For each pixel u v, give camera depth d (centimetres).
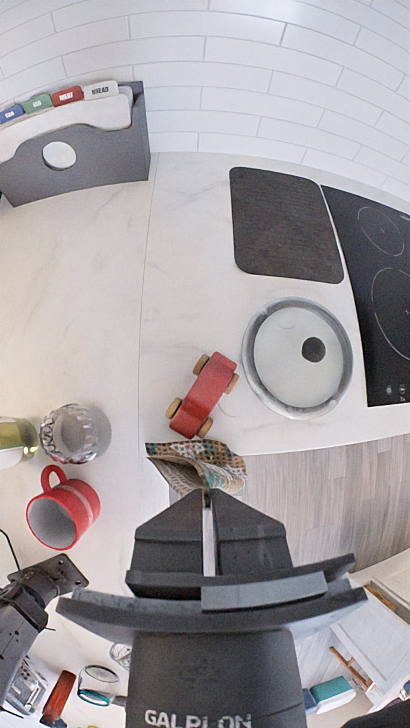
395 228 46.7
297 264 42.0
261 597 5.5
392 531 120.4
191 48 19.3
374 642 60.0
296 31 12.8
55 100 22.1
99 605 5.1
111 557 32.5
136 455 35.8
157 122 37.2
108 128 30.7
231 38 16.9
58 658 25.2
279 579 6.1
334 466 126.3
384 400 39.0
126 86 24.7
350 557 6.3
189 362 38.5
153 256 41.0
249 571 6.7
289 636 5.1
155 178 44.4
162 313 39.4
